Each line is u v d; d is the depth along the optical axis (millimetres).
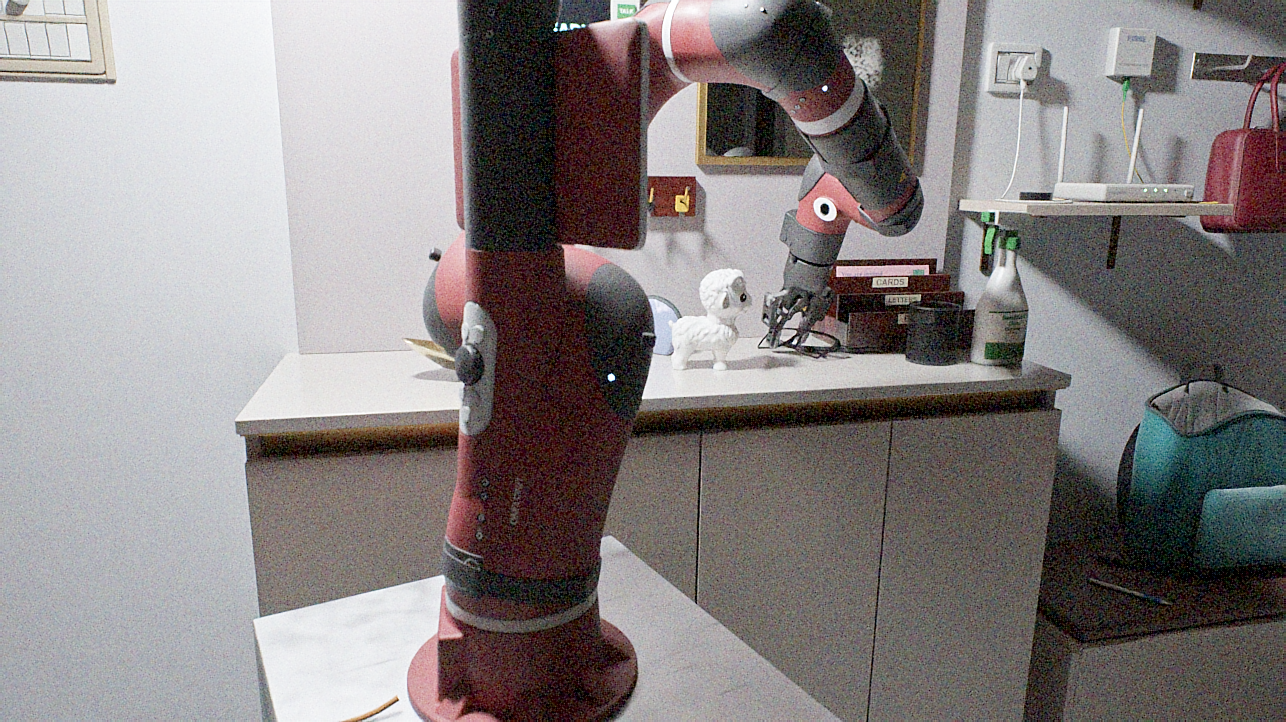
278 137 1316
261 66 1289
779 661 1301
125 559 1403
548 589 686
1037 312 1717
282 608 1098
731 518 1225
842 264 1552
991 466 1313
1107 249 1723
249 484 1053
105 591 1407
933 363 1350
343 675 765
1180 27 1649
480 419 673
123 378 1340
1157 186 1519
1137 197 1514
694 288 1512
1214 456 1590
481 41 617
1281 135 1641
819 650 1314
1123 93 1639
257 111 1301
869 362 1372
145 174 1284
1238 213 1652
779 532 1249
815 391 1207
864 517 1279
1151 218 1732
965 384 1264
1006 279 1335
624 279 734
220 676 1485
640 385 706
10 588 1370
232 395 1385
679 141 1447
